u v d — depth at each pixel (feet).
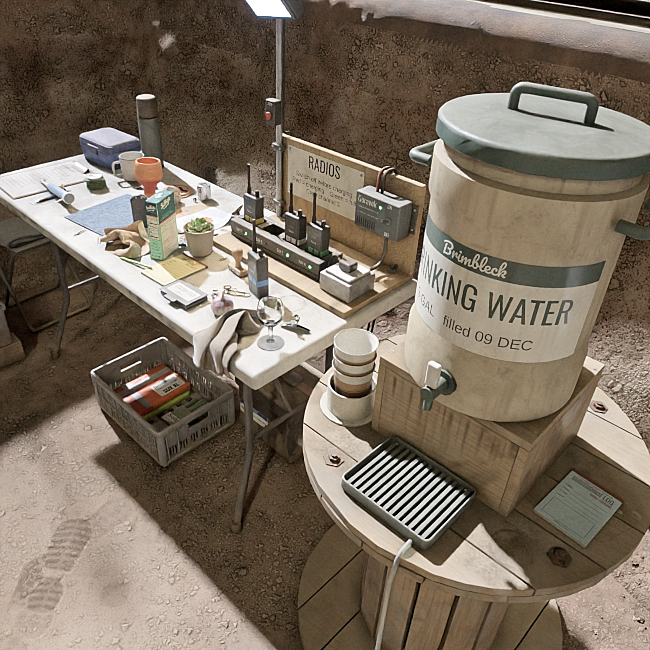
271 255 5.621
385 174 5.075
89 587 5.478
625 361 6.008
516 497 3.497
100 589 5.468
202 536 5.987
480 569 3.250
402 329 7.721
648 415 5.882
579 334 3.056
